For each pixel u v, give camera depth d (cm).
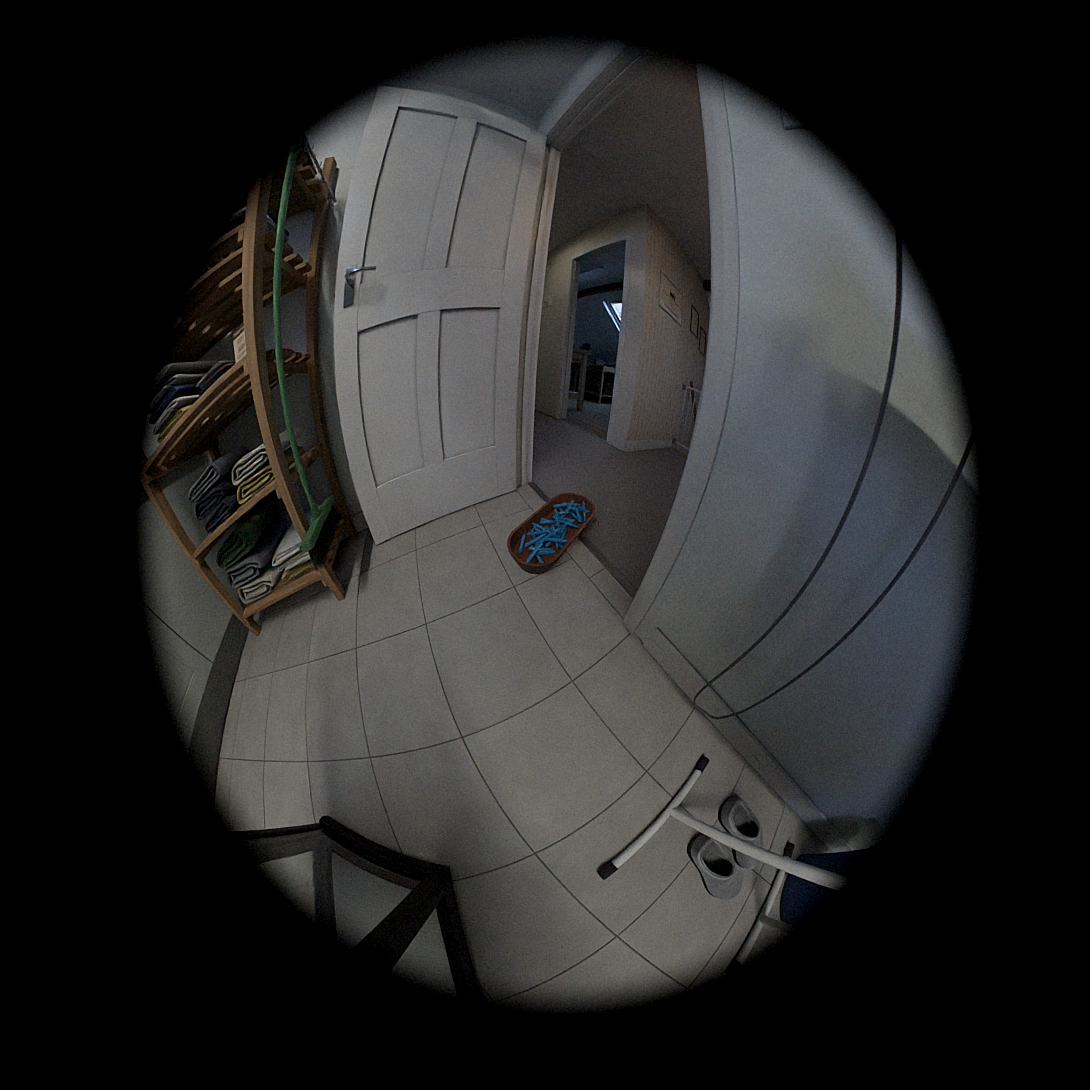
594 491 115.6
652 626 49.8
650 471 149.2
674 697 39.5
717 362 19.3
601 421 257.3
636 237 60.8
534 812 17.6
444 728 29.7
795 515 14.8
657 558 43.2
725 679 28.7
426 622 50.7
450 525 84.6
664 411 180.1
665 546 40.5
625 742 32.0
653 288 91.2
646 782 22.2
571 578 71.2
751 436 19.7
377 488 59.1
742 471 23.0
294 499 20.2
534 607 61.6
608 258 135.5
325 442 38.7
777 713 12.8
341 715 16.2
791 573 16.0
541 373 241.9
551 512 91.9
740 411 20.0
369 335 28.7
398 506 69.5
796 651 12.9
